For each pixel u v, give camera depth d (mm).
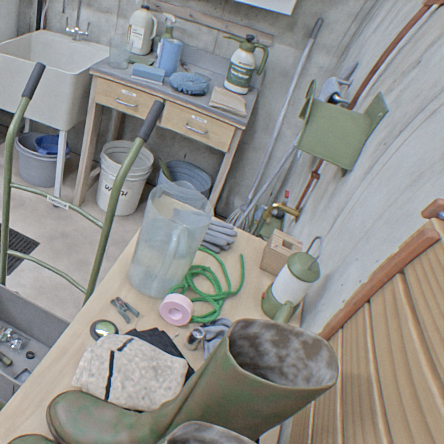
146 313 865
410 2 1130
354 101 1081
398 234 579
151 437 540
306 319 823
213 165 2470
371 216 701
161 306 835
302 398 348
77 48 2413
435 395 327
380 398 382
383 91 942
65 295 2075
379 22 1318
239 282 935
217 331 795
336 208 941
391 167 707
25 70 2151
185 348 795
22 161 2692
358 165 893
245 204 2264
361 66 1260
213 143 1835
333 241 864
